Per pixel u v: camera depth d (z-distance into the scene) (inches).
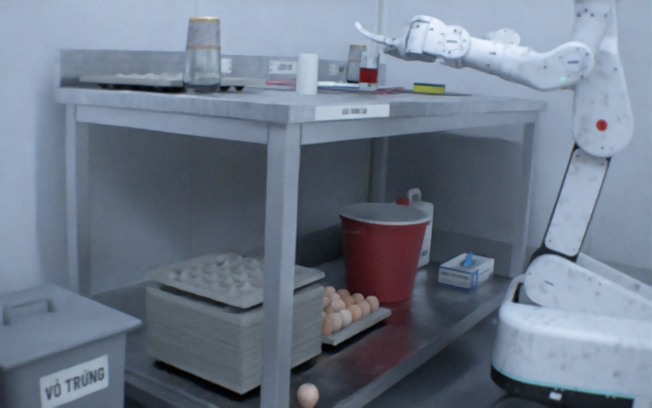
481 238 103.83
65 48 58.02
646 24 85.32
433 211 108.23
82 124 59.13
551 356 61.07
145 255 75.41
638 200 89.48
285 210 46.45
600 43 55.84
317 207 102.61
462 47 59.69
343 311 72.57
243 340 55.80
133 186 72.48
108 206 69.97
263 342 48.96
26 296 54.43
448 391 80.31
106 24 65.80
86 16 63.56
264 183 91.29
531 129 91.42
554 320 63.00
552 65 56.33
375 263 81.57
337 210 107.37
